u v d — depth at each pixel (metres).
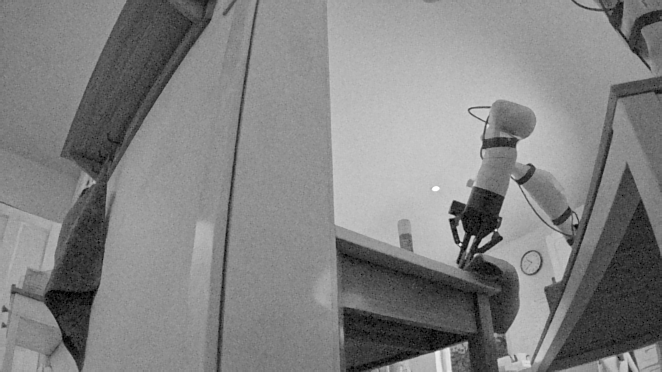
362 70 2.665
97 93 1.340
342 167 3.435
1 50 2.297
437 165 3.445
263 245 0.537
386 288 0.763
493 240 0.949
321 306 0.547
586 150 3.325
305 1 0.866
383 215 4.019
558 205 1.221
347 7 2.298
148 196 0.926
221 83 0.699
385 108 2.933
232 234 0.516
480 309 0.889
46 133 2.969
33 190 3.130
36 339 1.584
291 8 0.821
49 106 2.748
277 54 0.726
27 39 2.266
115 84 1.316
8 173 3.030
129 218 1.026
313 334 0.520
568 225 1.253
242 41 0.699
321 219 0.617
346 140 3.183
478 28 2.404
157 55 1.238
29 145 3.065
